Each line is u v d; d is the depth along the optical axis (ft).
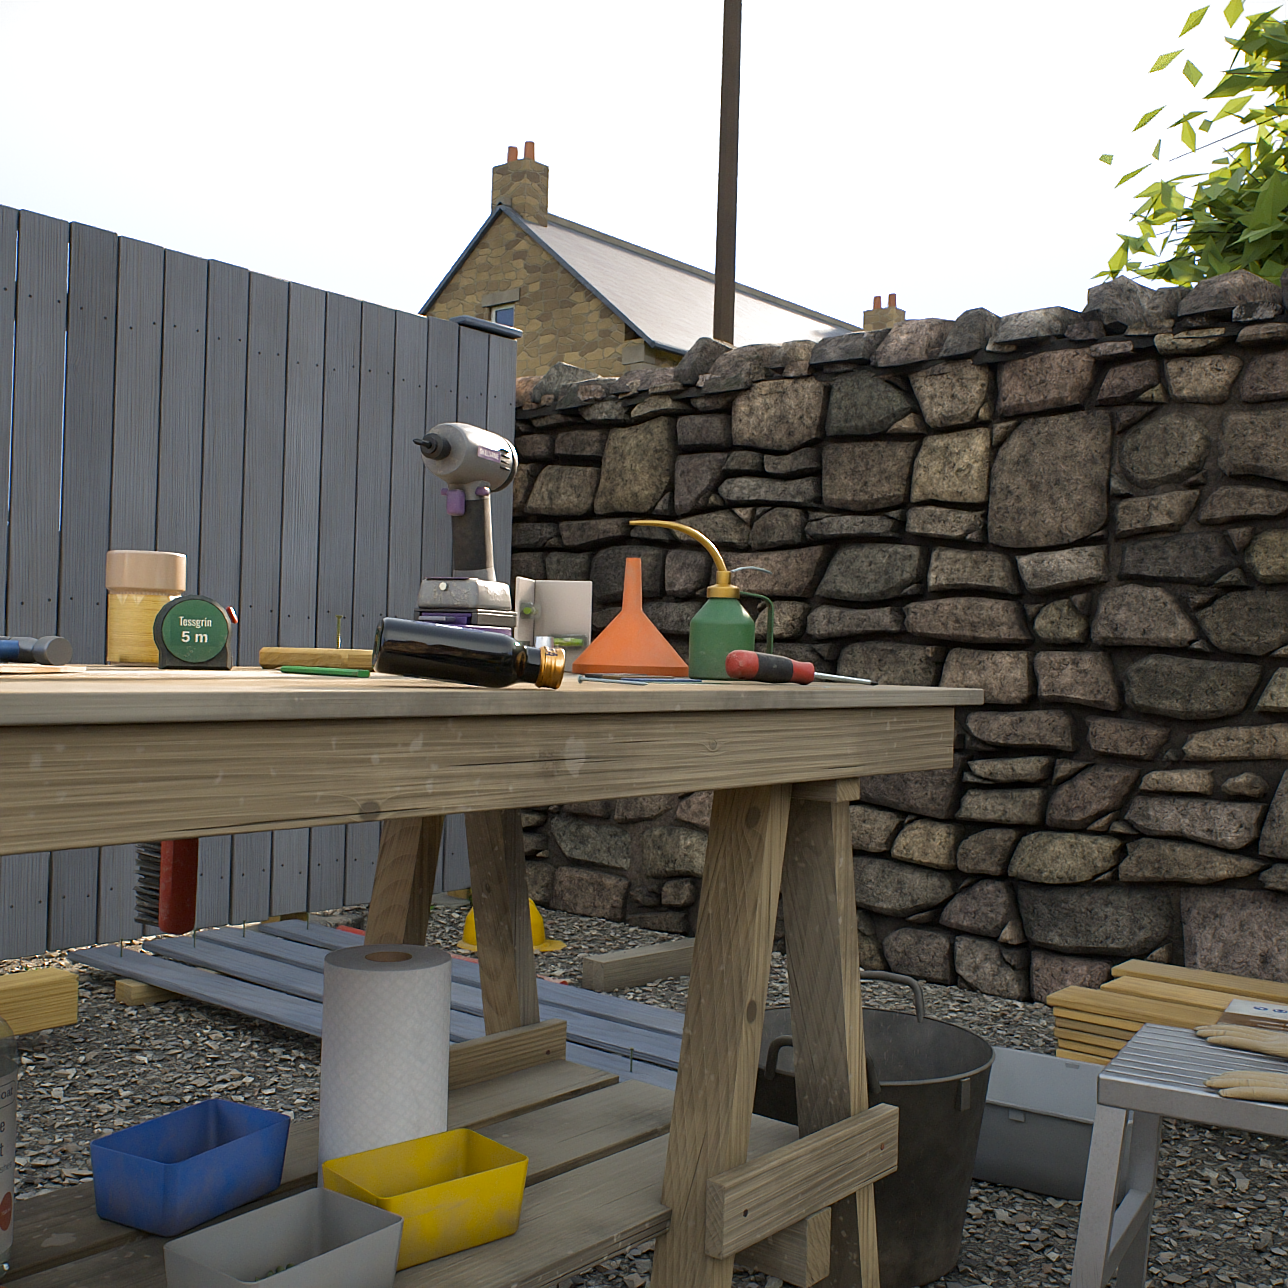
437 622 4.606
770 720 4.243
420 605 4.615
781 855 4.618
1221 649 10.573
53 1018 9.239
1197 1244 6.684
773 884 4.586
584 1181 4.708
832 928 4.911
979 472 11.816
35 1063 8.934
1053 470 11.373
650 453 14.052
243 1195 4.407
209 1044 9.438
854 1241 5.046
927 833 12.041
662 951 11.729
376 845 13.864
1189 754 10.697
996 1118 7.317
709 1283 4.363
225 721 2.806
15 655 4.486
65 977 9.307
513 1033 5.915
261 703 2.829
